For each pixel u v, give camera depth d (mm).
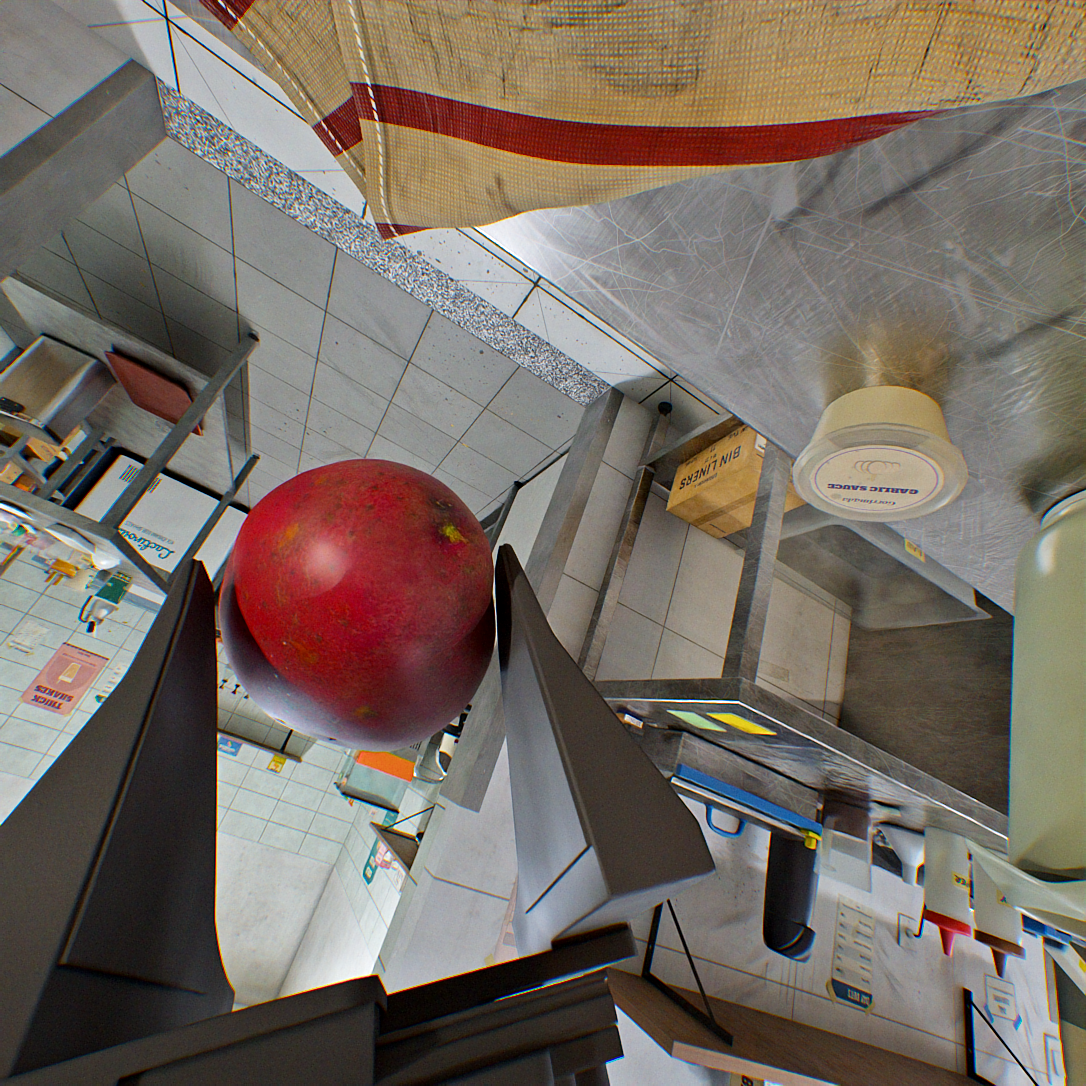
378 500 113
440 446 2272
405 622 111
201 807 116
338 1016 74
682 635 1497
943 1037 1550
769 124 160
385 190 221
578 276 241
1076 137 151
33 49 1129
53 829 81
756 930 1366
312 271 1609
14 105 1086
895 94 145
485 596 123
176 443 1791
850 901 1525
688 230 207
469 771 1163
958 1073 1530
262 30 194
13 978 70
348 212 1376
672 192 197
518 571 130
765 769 1141
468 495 2592
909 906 1622
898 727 1515
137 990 93
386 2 173
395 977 1008
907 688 1545
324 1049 71
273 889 3955
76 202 1201
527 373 1693
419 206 220
